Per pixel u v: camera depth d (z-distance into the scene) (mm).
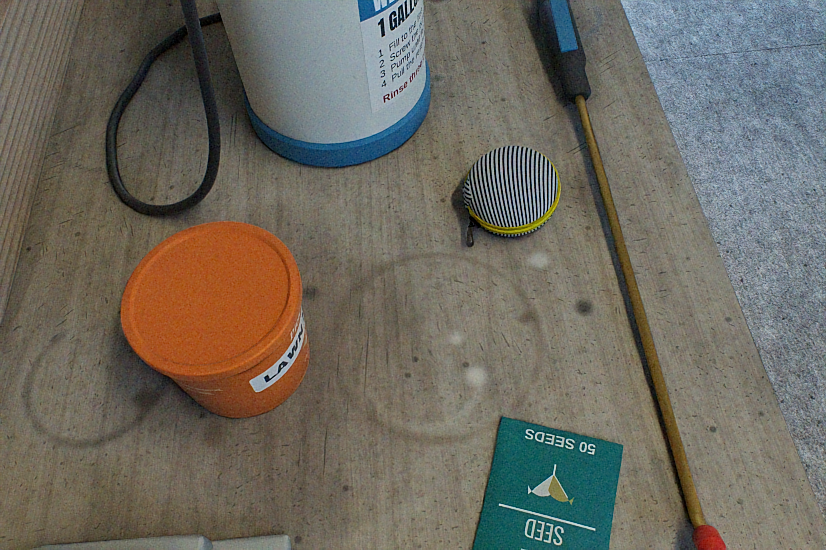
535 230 591
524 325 543
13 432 515
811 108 1863
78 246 603
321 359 536
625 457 485
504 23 733
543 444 489
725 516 462
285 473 490
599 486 469
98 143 667
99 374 537
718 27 2048
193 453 500
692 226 586
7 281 577
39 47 670
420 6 572
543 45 712
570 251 578
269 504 479
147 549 423
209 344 435
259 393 479
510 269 571
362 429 504
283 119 602
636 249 576
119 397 526
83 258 596
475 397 514
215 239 478
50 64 689
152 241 602
